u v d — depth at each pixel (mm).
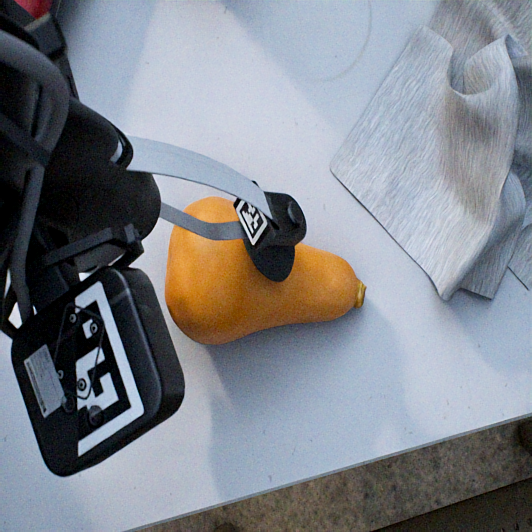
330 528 1273
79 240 322
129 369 320
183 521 1286
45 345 329
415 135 576
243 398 564
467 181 539
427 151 574
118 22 599
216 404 565
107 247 382
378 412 558
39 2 560
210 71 591
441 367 559
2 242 261
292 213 493
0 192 274
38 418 329
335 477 1281
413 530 844
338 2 591
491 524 832
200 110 588
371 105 580
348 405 560
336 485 1279
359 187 573
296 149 581
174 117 588
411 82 578
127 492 561
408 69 579
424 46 576
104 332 323
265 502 1282
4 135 243
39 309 331
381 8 589
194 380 567
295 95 585
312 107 584
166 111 589
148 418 317
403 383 559
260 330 568
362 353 563
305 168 579
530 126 543
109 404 322
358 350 563
